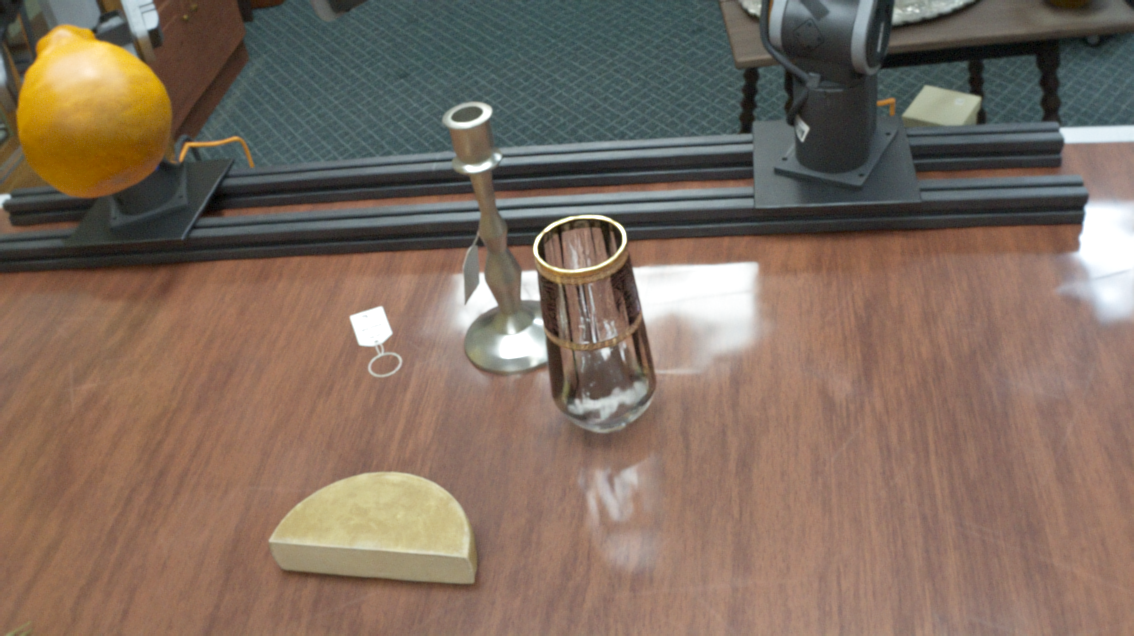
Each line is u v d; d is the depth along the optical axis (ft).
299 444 2.640
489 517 2.376
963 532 2.146
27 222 3.699
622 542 2.270
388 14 11.897
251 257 3.295
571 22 10.990
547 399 2.635
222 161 3.565
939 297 2.701
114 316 3.183
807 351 2.626
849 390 2.504
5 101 1.511
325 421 2.690
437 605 2.212
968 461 2.284
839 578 2.114
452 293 3.013
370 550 2.229
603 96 9.682
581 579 2.212
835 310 2.724
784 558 2.173
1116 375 2.399
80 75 1.464
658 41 10.373
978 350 2.536
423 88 10.342
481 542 2.325
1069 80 8.830
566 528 2.321
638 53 10.236
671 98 9.479
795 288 2.812
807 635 2.026
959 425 2.367
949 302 2.681
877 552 2.146
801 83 2.837
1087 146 3.112
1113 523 2.093
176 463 2.650
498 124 9.573
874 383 2.508
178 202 3.371
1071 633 1.924
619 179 3.286
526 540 2.312
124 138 1.488
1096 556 2.042
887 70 9.350
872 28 2.647
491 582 2.239
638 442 2.483
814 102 2.829
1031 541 2.098
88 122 1.457
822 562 2.150
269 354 2.928
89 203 3.606
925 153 3.086
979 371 2.483
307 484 2.532
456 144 2.420
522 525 2.345
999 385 2.438
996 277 2.725
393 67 10.811
